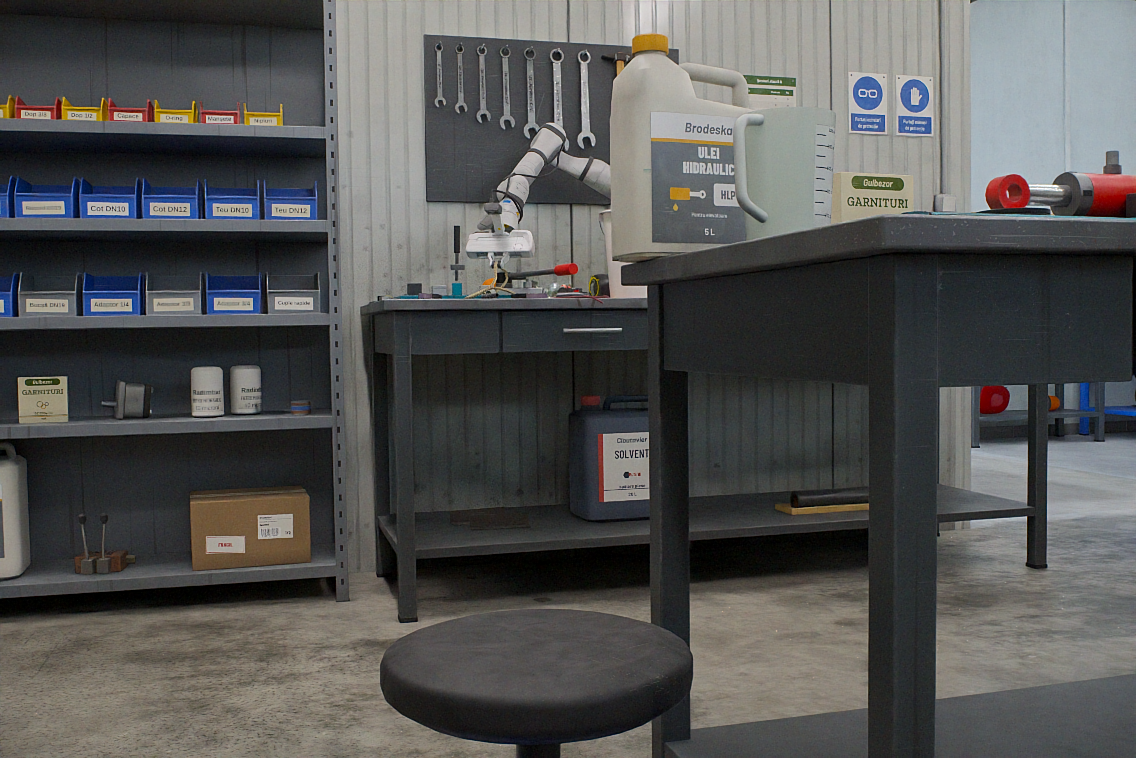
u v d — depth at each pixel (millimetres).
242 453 3499
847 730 1597
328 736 2153
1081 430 7854
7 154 3280
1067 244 972
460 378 3715
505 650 1127
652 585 1584
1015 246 958
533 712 1005
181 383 3442
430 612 3115
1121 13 7882
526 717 1005
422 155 3651
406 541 2996
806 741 1557
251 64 3458
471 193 3687
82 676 2548
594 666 1068
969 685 2399
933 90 4153
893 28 4098
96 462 3384
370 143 3604
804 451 4069
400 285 3649
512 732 1008
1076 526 4282
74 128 3008
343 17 3564
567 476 3829
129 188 3304
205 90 3425
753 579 3470
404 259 3649
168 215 3115
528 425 3785
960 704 1697
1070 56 7778
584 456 3387
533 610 1289
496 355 3745
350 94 3580
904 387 967
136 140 3155
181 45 3400
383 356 3550
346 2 3565
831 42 4032
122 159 3368
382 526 3427
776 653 2669
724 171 1478
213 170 3441
